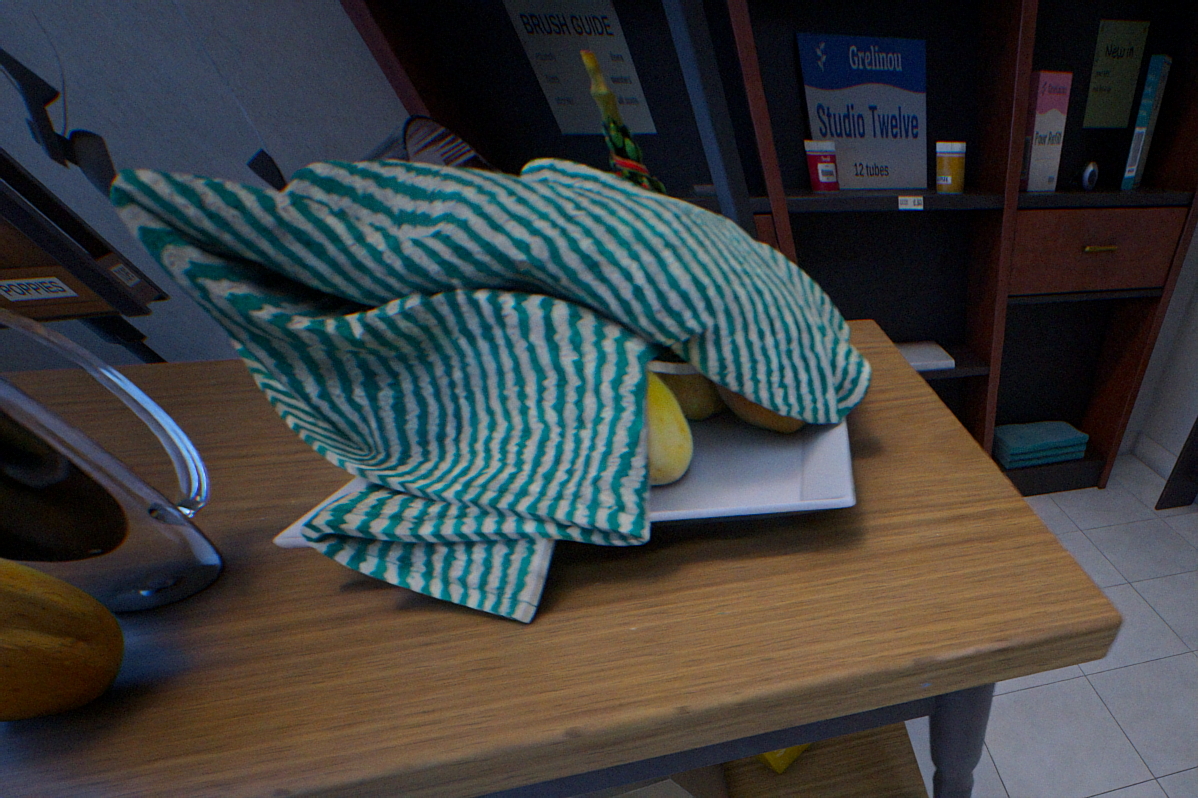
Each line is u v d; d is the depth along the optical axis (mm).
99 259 691
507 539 181
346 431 182
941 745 339
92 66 800
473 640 180
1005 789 1010
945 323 1453
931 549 223
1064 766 1047
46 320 687
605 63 921
